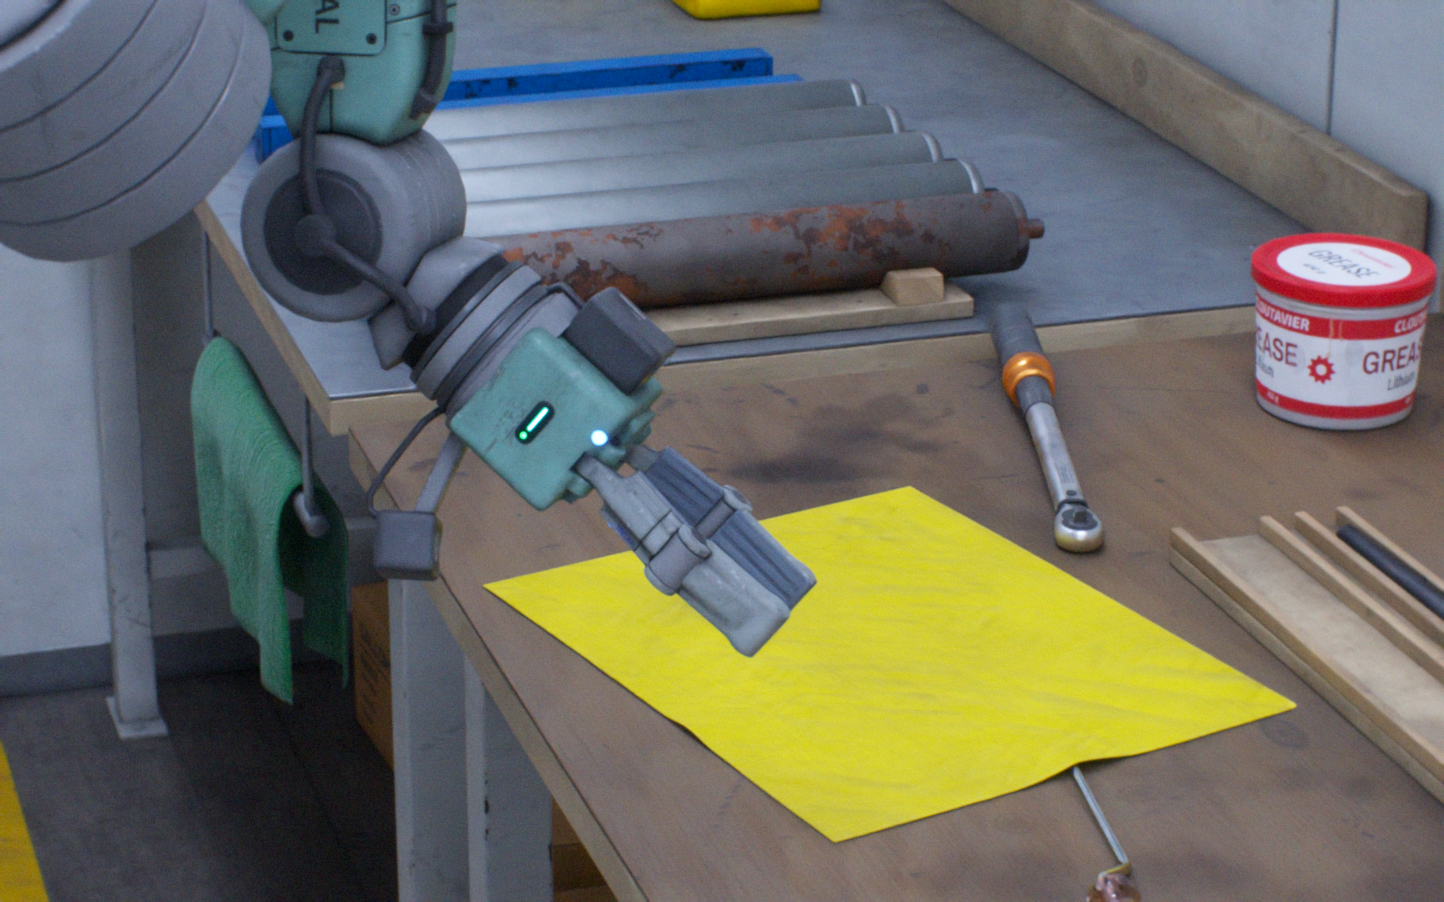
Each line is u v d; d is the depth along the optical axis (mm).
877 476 1795
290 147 1276
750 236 2004
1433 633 1575
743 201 2072
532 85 2446
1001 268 2065
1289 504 1763
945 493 1773
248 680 3588
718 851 1399
